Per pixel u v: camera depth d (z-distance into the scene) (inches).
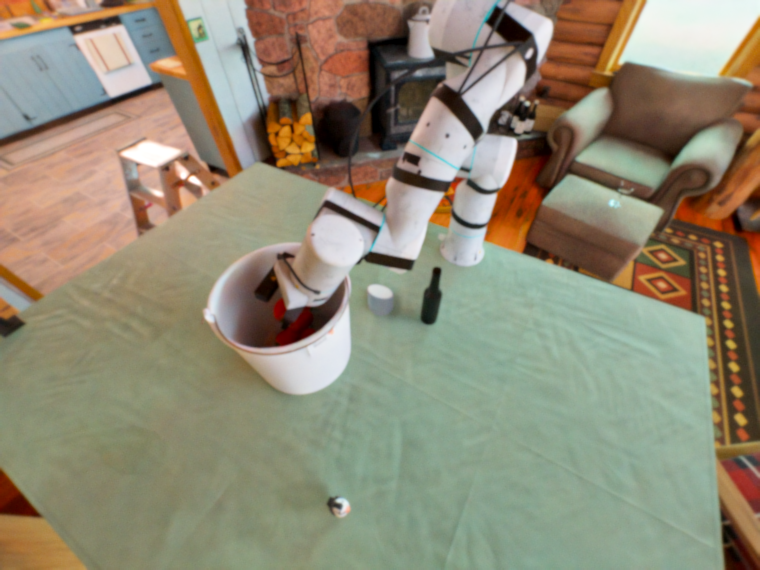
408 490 27.80
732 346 75.60
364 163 113.34
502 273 43.88
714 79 92.53
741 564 37.56
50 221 106.97
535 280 43.05
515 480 28.24
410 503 27.20
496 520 26.42
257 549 25.32
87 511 26.95
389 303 38.28
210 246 47.60
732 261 93.27
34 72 137.29
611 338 37.31
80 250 97.97
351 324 38.72
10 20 137.50
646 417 31.61
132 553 25.20
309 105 95.82
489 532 25.93
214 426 31.27
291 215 52.20
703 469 28.71
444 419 31.58
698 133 95.99
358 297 41.35
